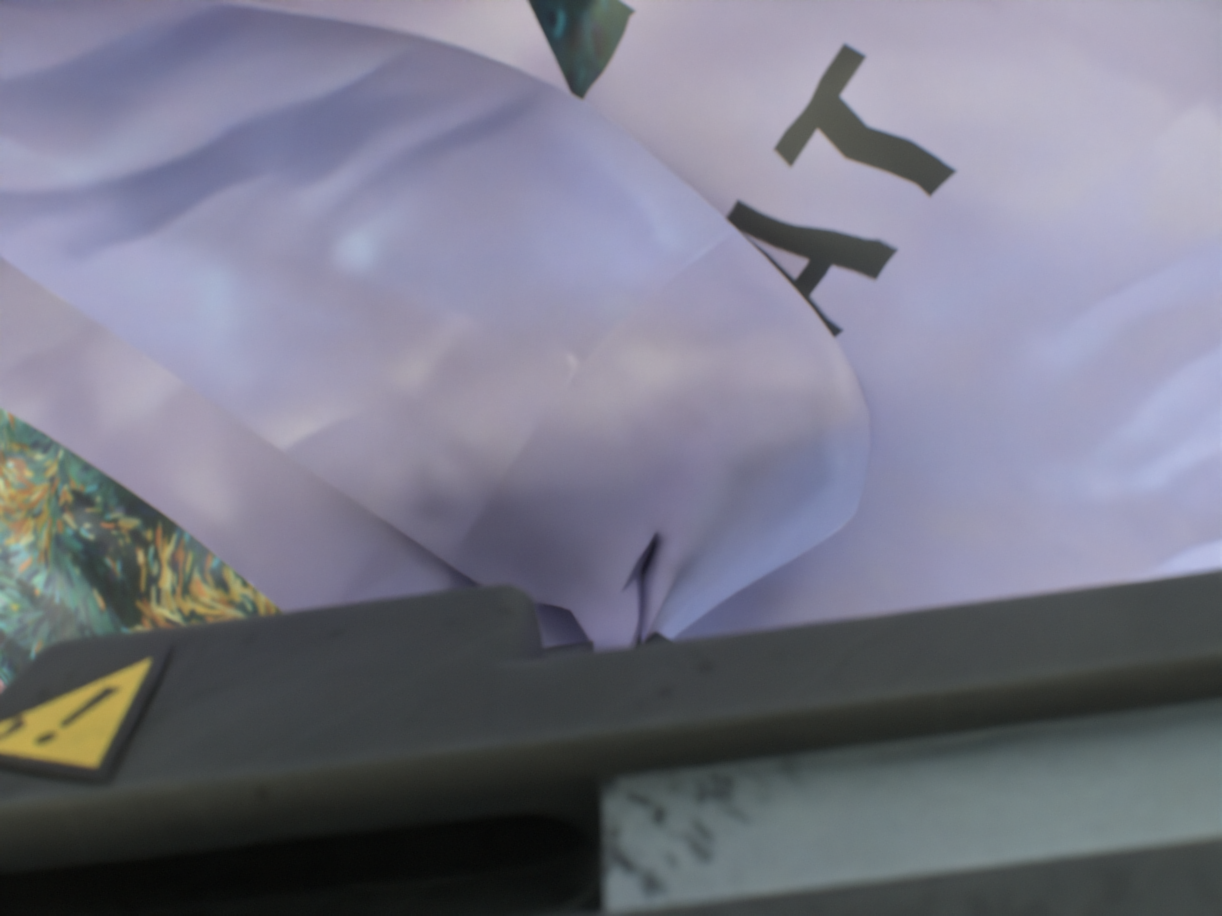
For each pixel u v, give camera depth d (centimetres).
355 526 10.7
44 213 8.2
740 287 10.3
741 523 10.4
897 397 11.9
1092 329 11.0
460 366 10.4
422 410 10.5
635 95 10.9
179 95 6.7
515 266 9.9
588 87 10.9
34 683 5.3
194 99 6.8
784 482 10.7
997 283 11.0
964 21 10.3
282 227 8.8
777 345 10.7
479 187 9.1
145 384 10.1
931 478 12.3
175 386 10.2
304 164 8.1
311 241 9.1
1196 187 10.2
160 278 9.1
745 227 11.2
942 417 11.9
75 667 5.4
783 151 10.8
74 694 5.1
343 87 7.2
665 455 10.8
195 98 6.8
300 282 9.4
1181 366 10.9
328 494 10.6
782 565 12.8
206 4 5.5
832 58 10.5
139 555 14.0
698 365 10.8
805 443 10.8
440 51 7.1
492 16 8.8
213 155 7.7
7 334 9.9
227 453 10.4
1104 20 10.2
